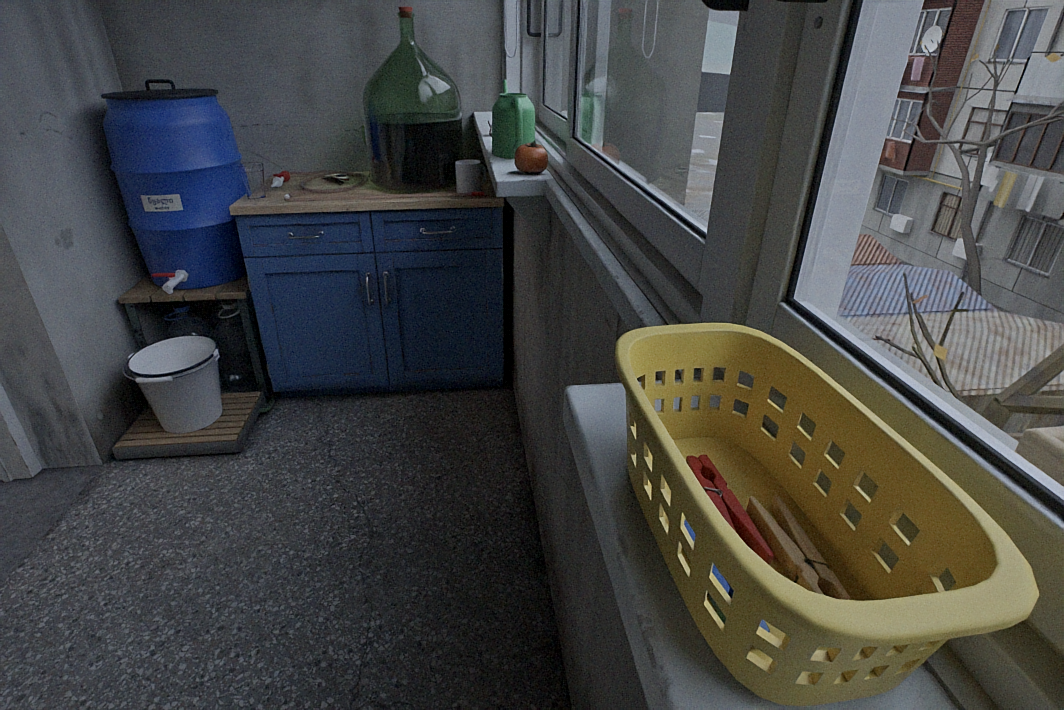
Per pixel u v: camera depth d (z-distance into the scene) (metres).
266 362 2.065
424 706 1.109
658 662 0.226
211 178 1.777
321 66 1.974
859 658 0.182
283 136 2.064
